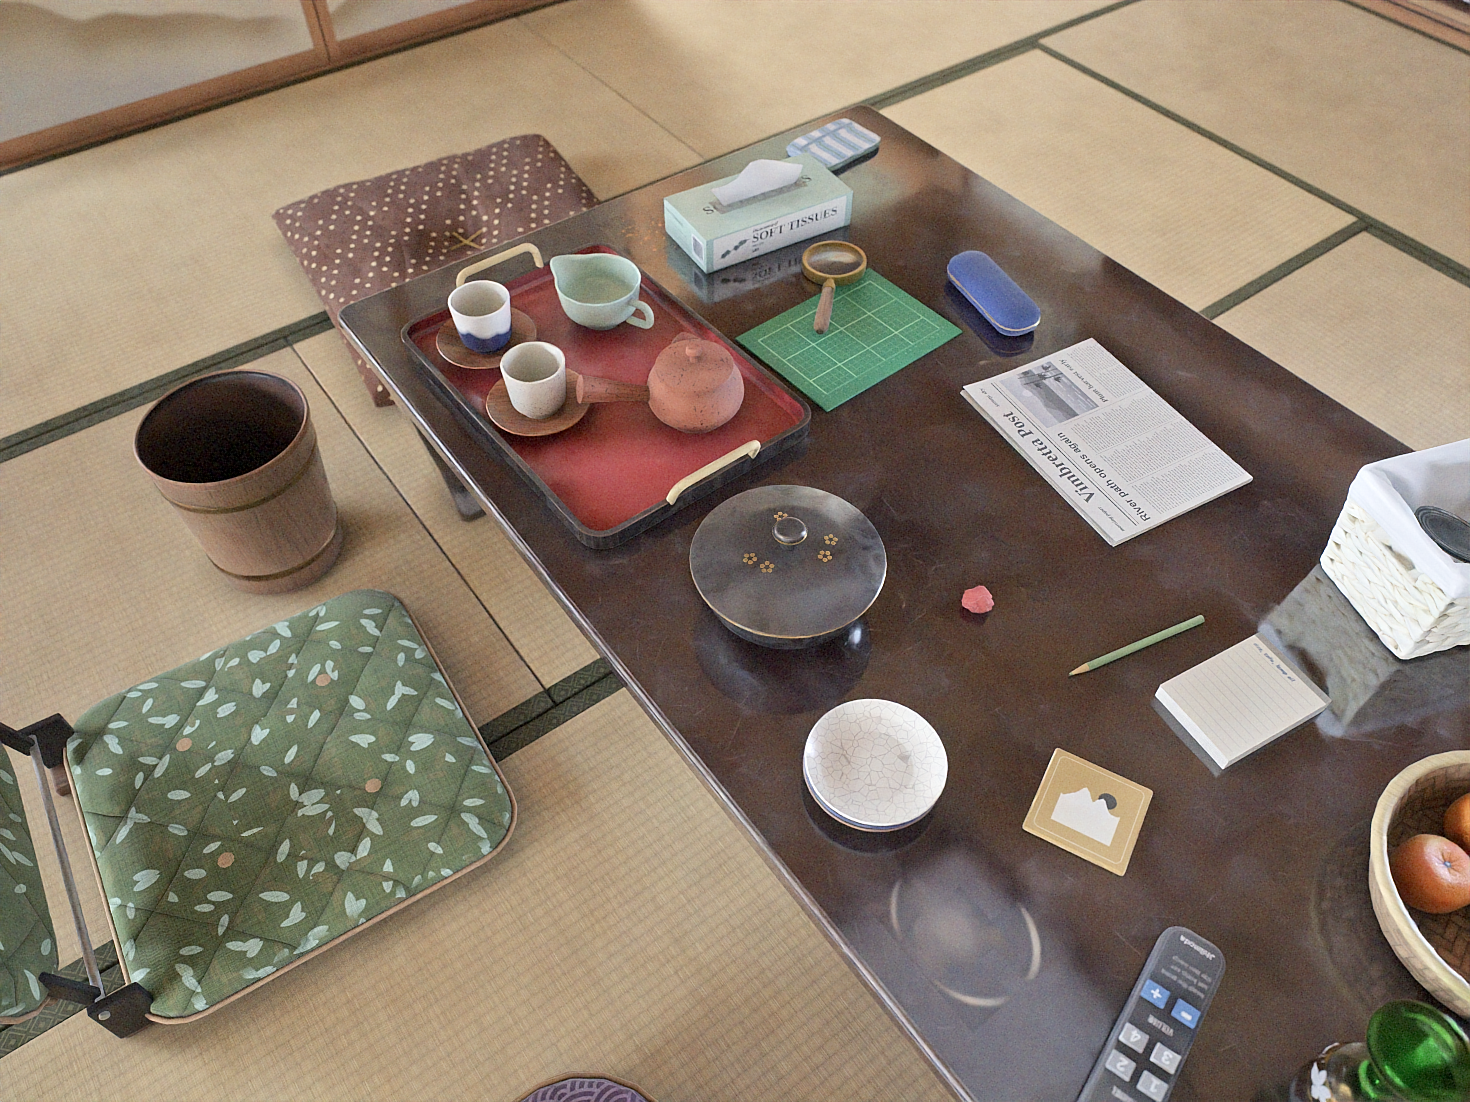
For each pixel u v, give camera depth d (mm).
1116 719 1062
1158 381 1375
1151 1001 869
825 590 1053
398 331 1427
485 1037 1197
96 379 1876
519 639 1536
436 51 2632
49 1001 1134
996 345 1417
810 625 1038
